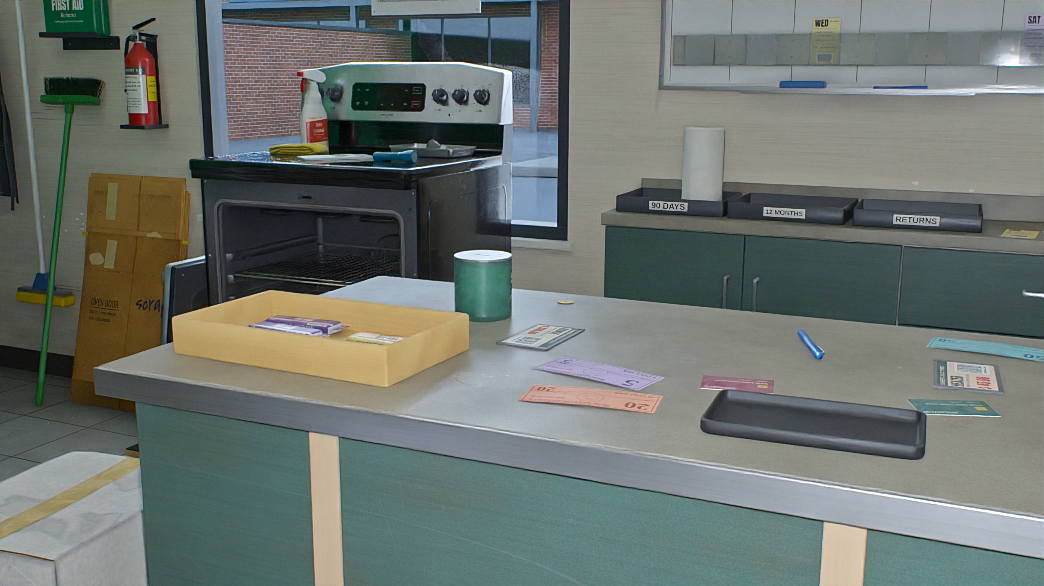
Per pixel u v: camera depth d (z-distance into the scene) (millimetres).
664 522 1076
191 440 1333
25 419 3921
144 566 1630
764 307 2801
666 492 1018
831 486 949
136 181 4051
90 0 3905
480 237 3180
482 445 1097
